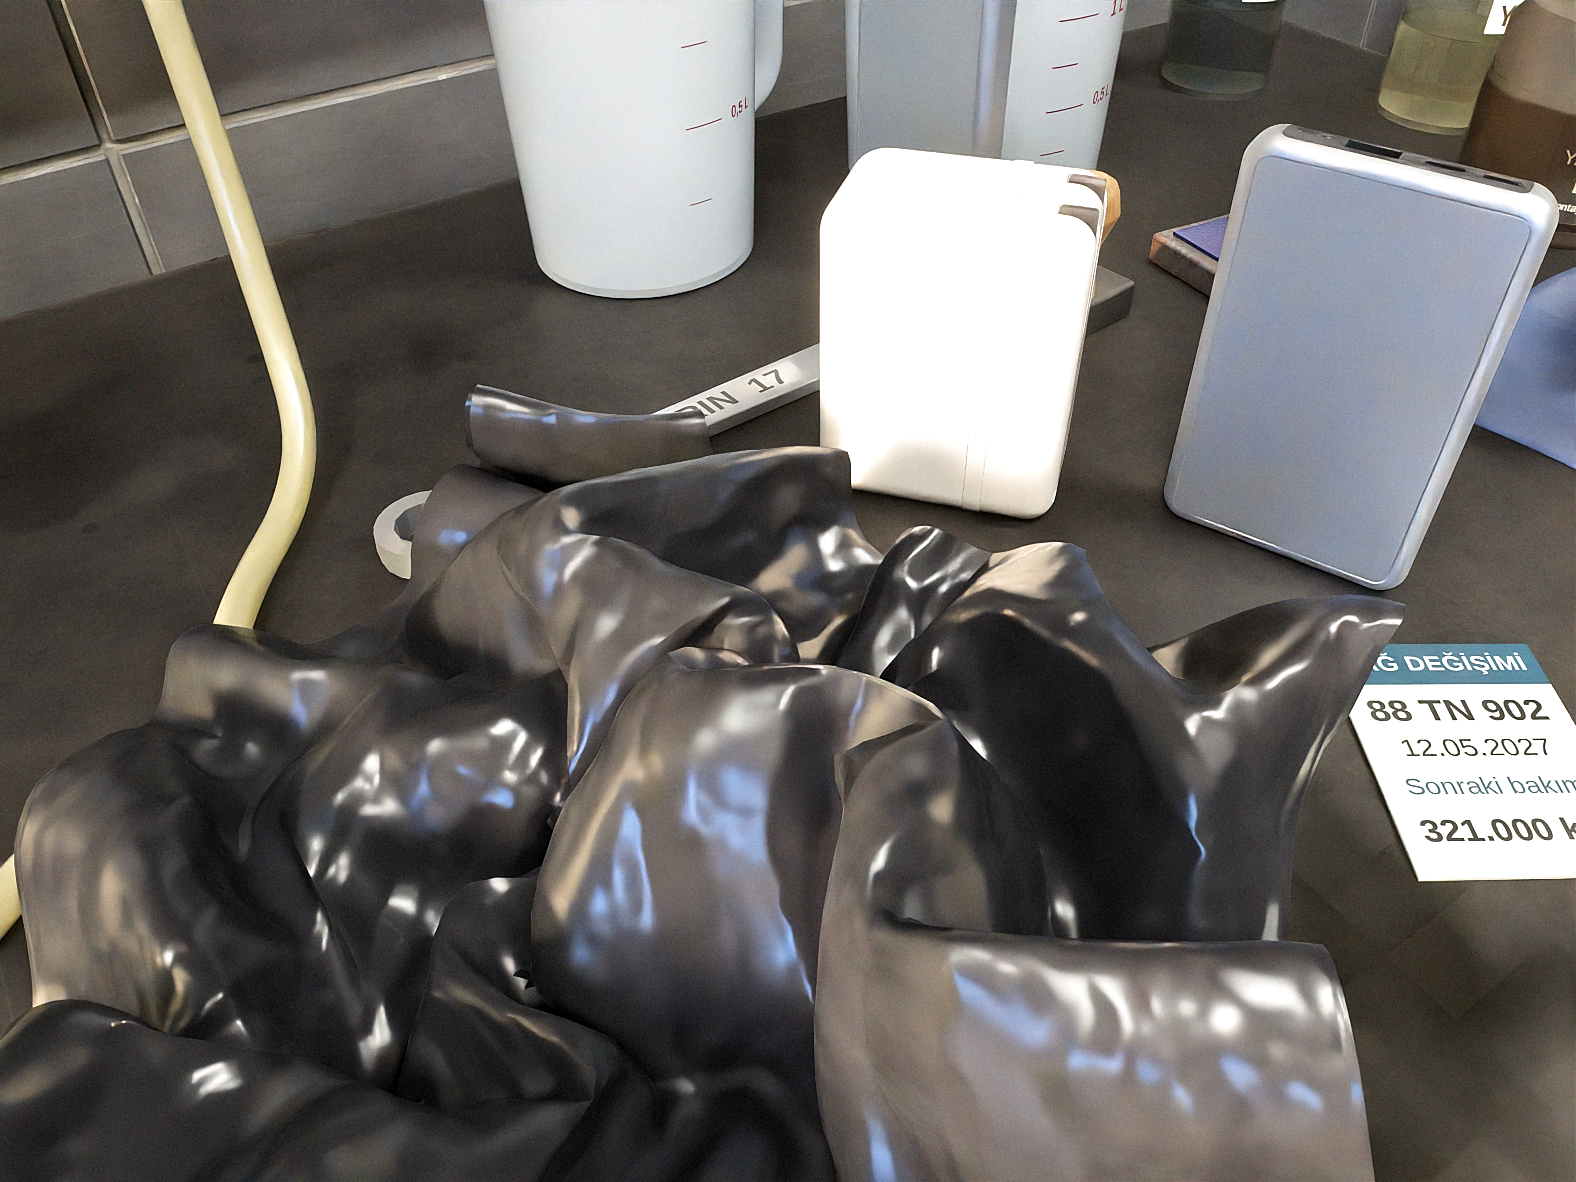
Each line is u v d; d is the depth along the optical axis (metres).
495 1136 0.165
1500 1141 0.209
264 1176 0.151
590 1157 0.189
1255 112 0.581
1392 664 0.297
